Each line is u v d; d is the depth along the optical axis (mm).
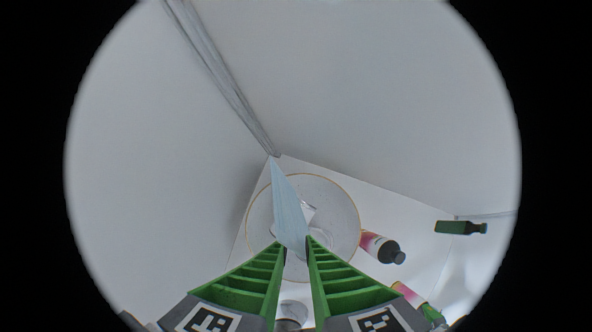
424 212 331
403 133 140
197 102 141
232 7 54
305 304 302
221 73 137
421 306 112
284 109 205
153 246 108
